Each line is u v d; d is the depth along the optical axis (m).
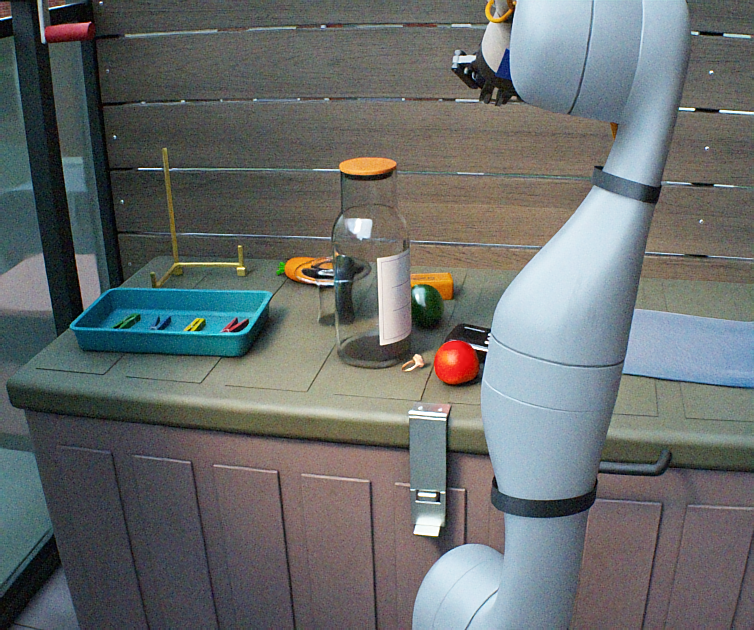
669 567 1.103
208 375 1.202
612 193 0.556
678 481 1.052
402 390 1.143
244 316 1.368
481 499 1.121
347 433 1.111
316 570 1.220
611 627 1.155
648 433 1.030
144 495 1.236
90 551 1.307
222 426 1.149
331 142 1.568
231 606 1.290
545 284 0.571
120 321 1.342
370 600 1.221
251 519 1.209
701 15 1.346
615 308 0.563
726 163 1.430
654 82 0.518
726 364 1.161
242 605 1.279
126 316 1.358
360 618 1.239
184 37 1.548
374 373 1.189
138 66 1.587
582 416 0.579
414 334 1.295
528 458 0.589
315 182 1.604
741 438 1.006
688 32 0.520
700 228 1.483
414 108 1.513
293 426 1.124
